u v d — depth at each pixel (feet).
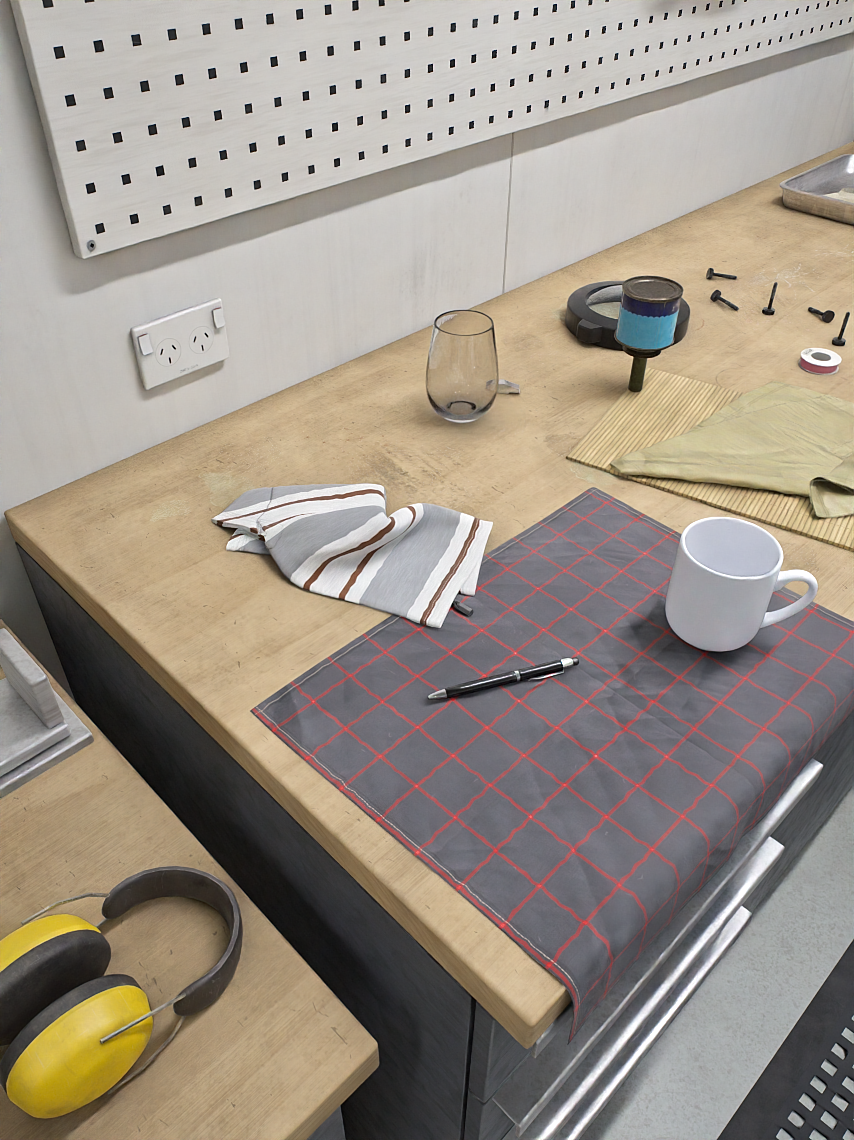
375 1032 2.730
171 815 2.590
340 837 2.161
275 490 3.158
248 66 2.967
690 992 3.560
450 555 2.919
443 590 2.785
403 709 2.462
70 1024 1.889
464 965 1.937
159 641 2.669
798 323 4.298
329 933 2.597
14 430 3.074
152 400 3.411
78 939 2.069
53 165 2.721
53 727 1.849
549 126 4.256
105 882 2.428
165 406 3.466
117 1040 1.924
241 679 2.552
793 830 4.252
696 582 2.438
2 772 1.789
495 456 3.425
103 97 2.690
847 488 3.130
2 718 1.868
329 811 2.215
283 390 3.818
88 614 2.953
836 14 5.487
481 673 2.563
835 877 5.304
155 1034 2.127
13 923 2.340
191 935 2.314
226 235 3.300
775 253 4.971
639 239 5.138
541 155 4.313
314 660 2.608
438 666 2.584
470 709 2.461
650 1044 3.414
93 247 2.880
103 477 3.325
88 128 2.701
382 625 2.715
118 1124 1.982
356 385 3.849
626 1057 3.373
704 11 4.551
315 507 3.055
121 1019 1.938
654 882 2.059
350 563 2.893
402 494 3.237
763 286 4.630
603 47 4.145
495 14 3.602
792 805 3.046
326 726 2.417
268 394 3.807
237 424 3.608
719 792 2.242
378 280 3.945
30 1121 1.987
